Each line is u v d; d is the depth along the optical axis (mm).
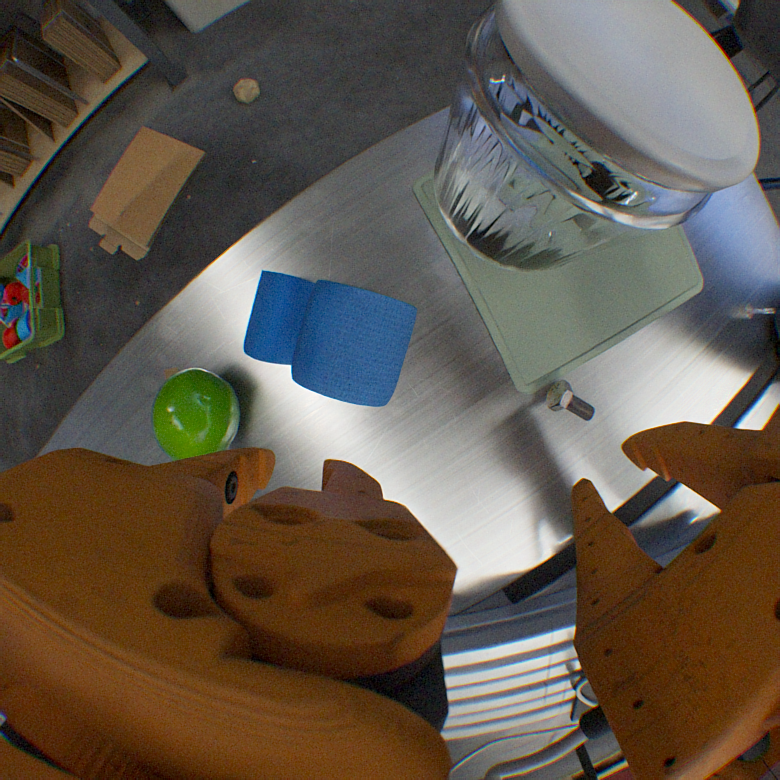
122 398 234
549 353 223
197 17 799
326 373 176
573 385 227
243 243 220
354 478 89
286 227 218
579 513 93
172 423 181
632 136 59
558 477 235
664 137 59
